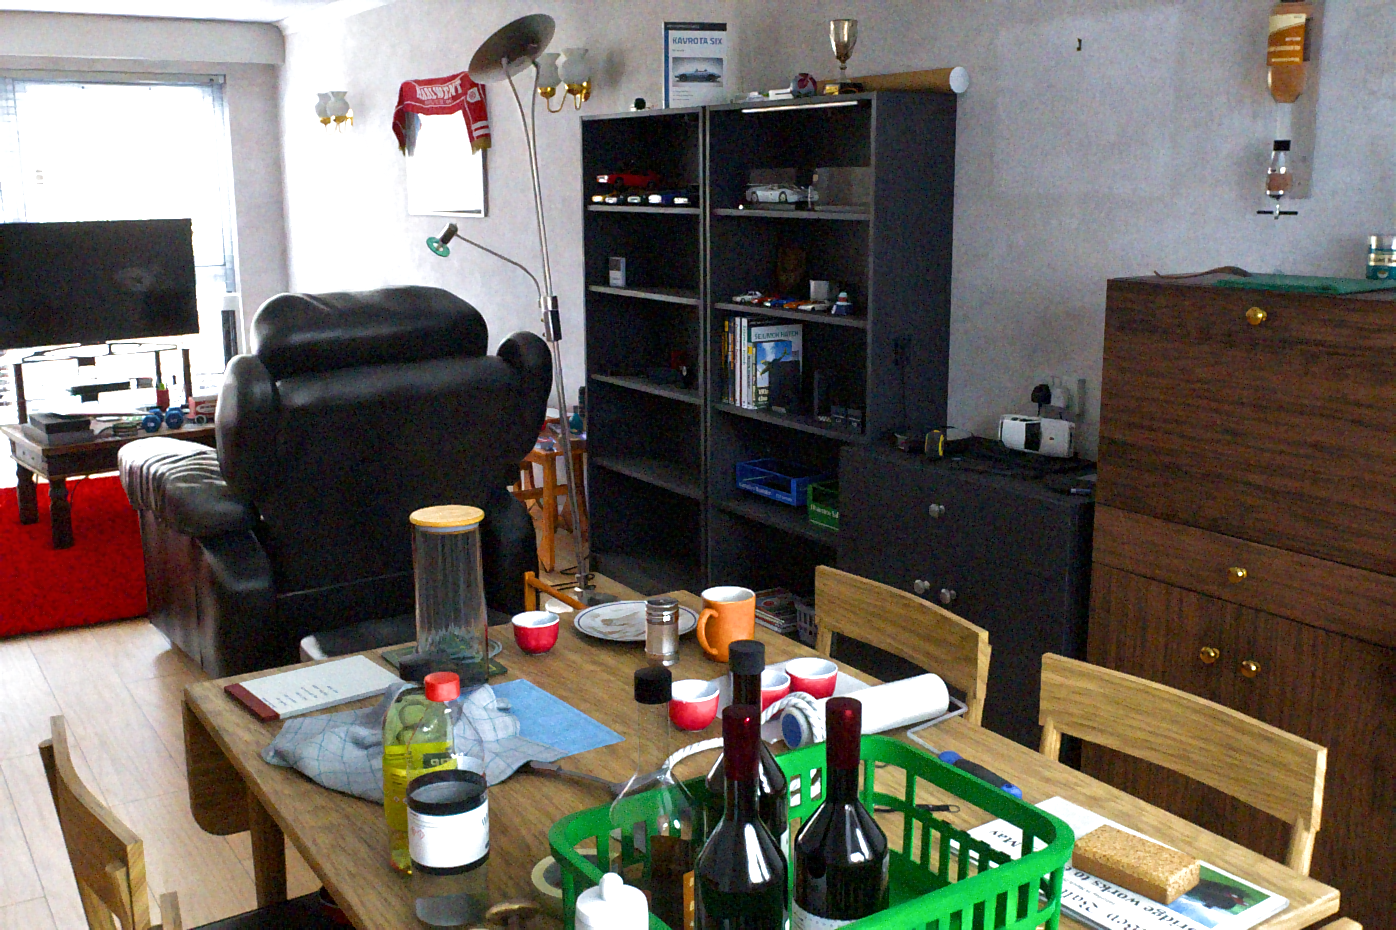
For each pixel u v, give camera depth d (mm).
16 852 3054
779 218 4385
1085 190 3352
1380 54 2691
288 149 8697
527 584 3668
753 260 4363
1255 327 2547
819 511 4069
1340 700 2484
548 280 4600
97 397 8095
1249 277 2669
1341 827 2510
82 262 7757
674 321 4990
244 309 8915
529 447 4156
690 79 4499
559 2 5485
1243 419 2591
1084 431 3441
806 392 4369
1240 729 1712
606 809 1255
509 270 6153
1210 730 1754
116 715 3836
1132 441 2819
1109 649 2933
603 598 4774
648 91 4995
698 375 4494
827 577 2368
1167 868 1362
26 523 5889
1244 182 2979
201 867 2985
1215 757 1751
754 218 4338
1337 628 2473
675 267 4943
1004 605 3180
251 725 1832
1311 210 2854
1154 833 1515
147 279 8009
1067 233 3415
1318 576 2494
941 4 3693
